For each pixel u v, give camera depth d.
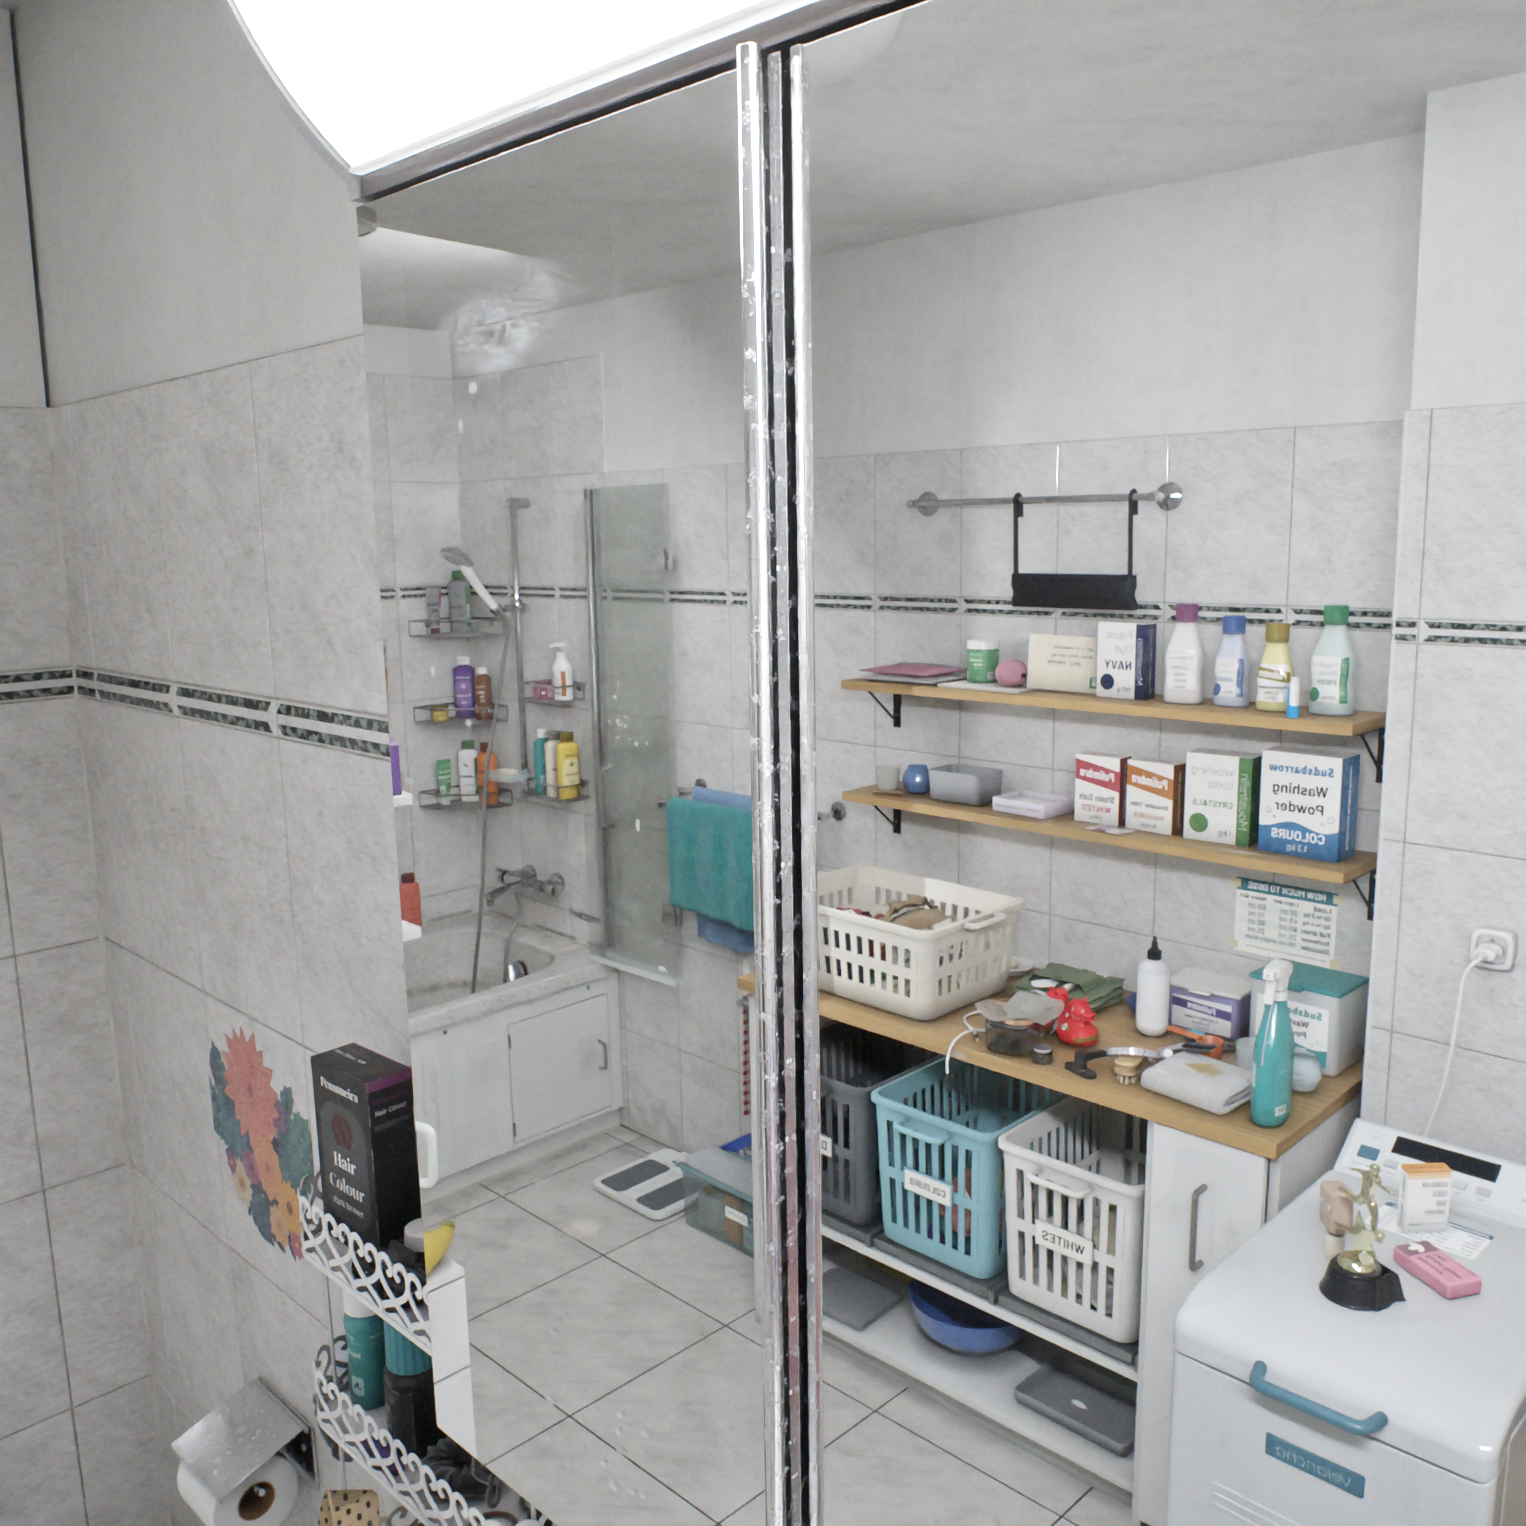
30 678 1.716
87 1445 1.873
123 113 1.441
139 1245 1.889
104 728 1.704
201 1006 1.599
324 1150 1.208
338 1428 1.192
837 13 0.435
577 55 0.512
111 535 1.601
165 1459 1.946
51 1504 1.845
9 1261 1.773
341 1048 1.218
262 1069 1.495
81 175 1.544
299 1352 1.535
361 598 1.200
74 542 1.692
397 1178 1.174
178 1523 1.946
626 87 0.510
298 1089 1.436
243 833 1.446
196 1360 1.788
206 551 1.417
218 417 1.355
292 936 1.395
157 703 1.567
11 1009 1.743
